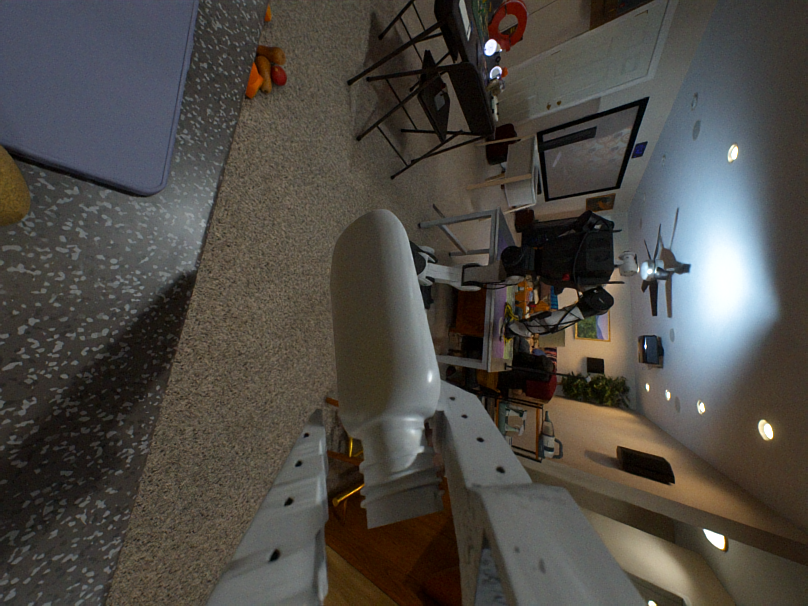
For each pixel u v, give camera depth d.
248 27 0.228
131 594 0.806
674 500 1.907
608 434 3.443
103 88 0.150
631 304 6.052
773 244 1.943
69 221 0.147
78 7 0.142
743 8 2.308
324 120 1.435
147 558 0.835
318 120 1.400
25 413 0.135
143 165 0.164
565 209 6.708
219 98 0.209
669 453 2.975
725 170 2.524
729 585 2.493
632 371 5.810
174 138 0.177
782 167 1.870
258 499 1.130
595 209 6.526
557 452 2.559
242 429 1.073
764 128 2.041
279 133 1.210
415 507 0.063
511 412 2.467
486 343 1.774
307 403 1.342
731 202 2.430
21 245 0.134
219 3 0.210
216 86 0.207
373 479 0.069
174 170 0.185
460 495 0.064
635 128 4.164
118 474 0.163
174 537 0.891
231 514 1.040
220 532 1.008
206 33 0.202
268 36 1.167
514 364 3.183
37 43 0.132
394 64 2.019
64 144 0.139
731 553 2.454
